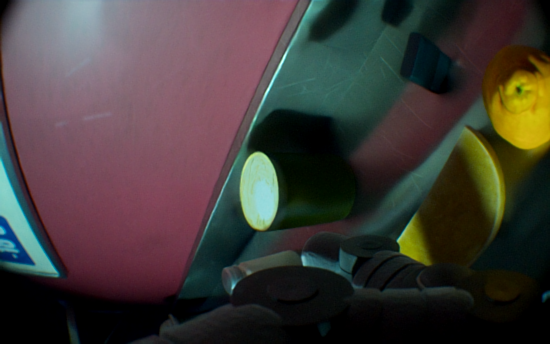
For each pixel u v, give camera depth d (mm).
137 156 302
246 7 226
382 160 272
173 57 235
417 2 226
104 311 658
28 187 253
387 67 266
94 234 375
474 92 184
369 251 95
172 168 339
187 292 645
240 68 273
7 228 263
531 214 134
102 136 261
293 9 243
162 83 250
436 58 191
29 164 234
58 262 371
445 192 182
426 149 228
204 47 241
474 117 185
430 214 192
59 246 362
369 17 248
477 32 174
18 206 250
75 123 234
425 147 229
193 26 221
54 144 237
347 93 317
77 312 564
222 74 270
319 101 313
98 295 564
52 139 231
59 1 145
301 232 381
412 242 204
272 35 257
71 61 189
